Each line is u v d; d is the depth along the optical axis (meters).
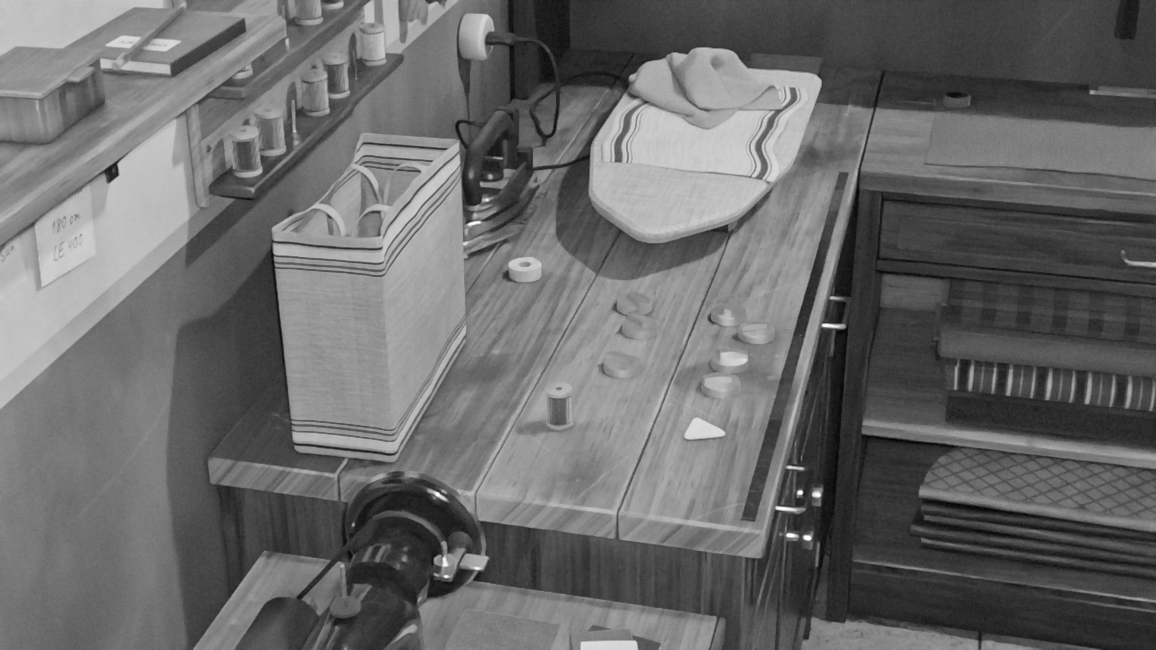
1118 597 2.741
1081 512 2.760
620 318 2.028
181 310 1.658
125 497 1.584
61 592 1.484
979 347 2.605
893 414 2.723
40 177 1.118
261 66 1.650
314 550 1.780
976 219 2.479
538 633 1.611
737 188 2.215
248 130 1.657
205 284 1.706
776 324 2.011
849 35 2.884
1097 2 2.756
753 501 1.658
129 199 1.531
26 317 1.380
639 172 2.269
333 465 1.725
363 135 1.875
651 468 1.716
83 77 1.191
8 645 1.406
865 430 2.695
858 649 2.803
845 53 2.900
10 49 1.244
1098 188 2.396
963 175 2.444
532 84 2.777
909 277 3.042
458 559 1.375
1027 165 2.474
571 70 2.896
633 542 1.672
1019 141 2.567
